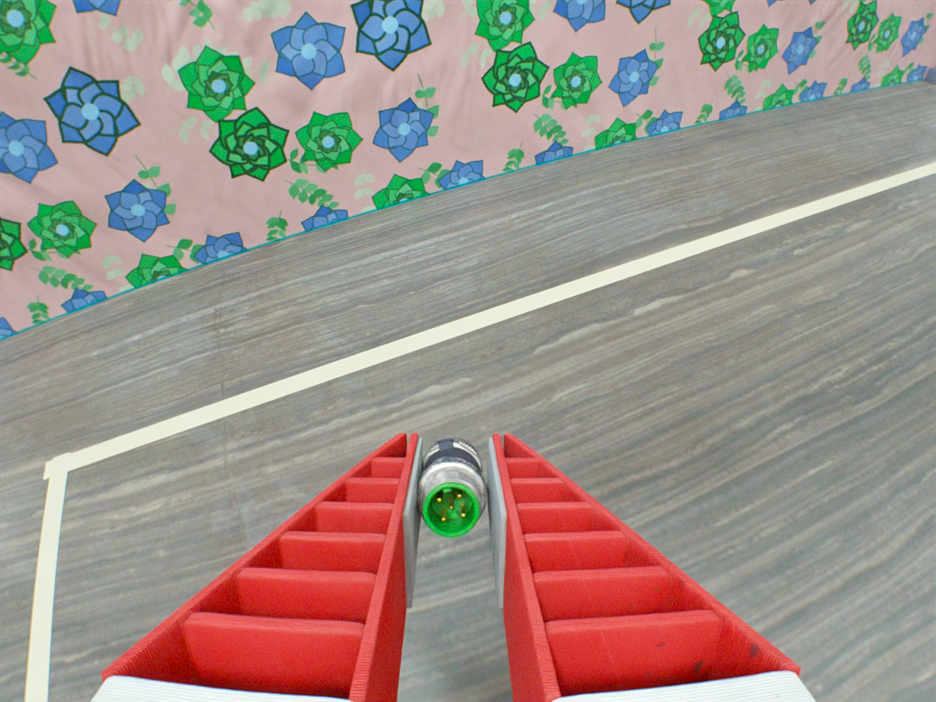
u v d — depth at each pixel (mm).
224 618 55
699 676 60
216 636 55
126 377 492
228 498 391
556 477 100
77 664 301
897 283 494
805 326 465
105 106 450
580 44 603
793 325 467
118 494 398
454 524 99
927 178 630
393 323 512
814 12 685
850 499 346
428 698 288
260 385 470
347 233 628
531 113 644
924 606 287
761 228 572
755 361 442
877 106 792
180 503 390
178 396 469
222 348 509
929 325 451
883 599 295
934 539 315
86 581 345
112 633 317
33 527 377
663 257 548
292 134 550
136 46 428
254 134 533
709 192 629
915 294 481
